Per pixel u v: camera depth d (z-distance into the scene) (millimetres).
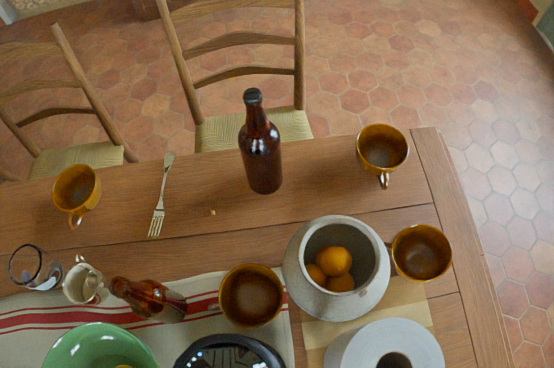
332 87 1818
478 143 1659
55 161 1124
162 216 696
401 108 1754
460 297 617
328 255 549
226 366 411
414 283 590
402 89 1811
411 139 771
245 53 1942
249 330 601
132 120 1752
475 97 1792
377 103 1769
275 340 592
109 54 1991
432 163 744
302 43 974
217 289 633
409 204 703
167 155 760
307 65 1891
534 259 1389
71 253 665
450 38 2005
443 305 611
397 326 384
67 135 1726
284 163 748
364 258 624
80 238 679
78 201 707
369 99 1781
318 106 1762
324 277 574
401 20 2073
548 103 1784
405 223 685
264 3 876
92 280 592
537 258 1390
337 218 555
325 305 512
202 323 606
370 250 617
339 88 1814
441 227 681
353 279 619
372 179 729
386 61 1904
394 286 627
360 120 1722
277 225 692
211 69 1893
